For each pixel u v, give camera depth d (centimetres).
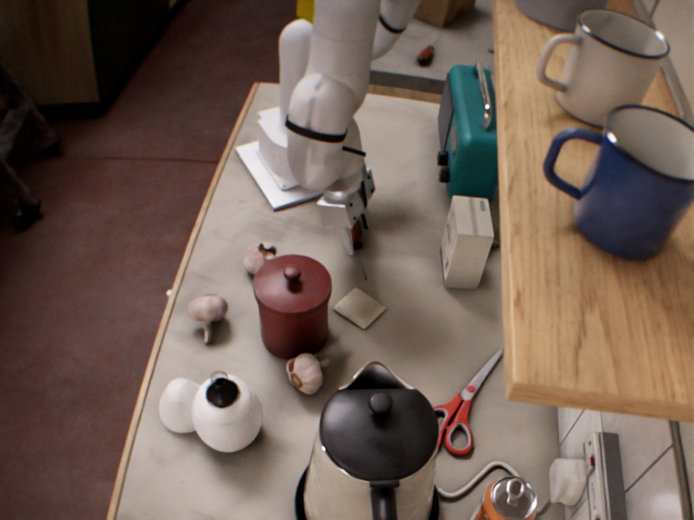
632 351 44.9
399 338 95.4
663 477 60.4
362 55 70.3
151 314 189.8
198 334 88.1
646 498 63.5
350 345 92.9
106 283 191.3
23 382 169.1
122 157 218.5
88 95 215.1
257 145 107.5
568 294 46.1
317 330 86.5
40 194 202.3
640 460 65.8
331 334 93.0
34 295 183.0
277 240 99.1
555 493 73.0
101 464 164.7
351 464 60.5
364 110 119.6
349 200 90.5
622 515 67.5
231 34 271.6
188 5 281.3
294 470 82.2
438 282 102.1
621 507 67.9
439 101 135.4
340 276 98.4
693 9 60.0
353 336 93.7
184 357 85.9
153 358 84.7
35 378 170.7
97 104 223.1
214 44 265.1
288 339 85.1
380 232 104.6
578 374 42.8
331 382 89.3
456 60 135.9
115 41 210.5
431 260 104.0
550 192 51.1
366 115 119.0
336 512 67.5
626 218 45.5
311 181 82.1
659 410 44.3
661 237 47.3
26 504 154.0
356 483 61.6
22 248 190.0
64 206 202.0
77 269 191.2
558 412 94.6
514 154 52.6
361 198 93.9
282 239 99.4
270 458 82.1
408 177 112.5
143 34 236.7
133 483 76.2
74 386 172.8
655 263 50.0
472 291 102.8
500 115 56.2
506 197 49.7
